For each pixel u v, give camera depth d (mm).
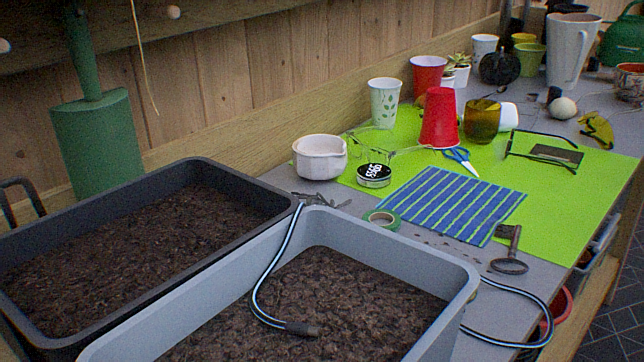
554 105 1248
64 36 672
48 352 462
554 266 769
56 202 730
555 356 1525
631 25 1557
